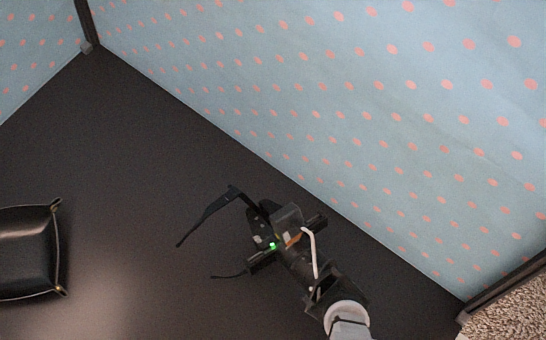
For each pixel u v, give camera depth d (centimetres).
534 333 177.2
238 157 111.6
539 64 52.9
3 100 109.0
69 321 96.8
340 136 87.2
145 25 101.5
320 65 77.0
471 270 91.0
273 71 85.8
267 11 75.5
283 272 102.4
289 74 83.6
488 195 73.7
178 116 114.9
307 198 108.6
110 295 99.1
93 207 105.9
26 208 101.5
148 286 100.2
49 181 107.7
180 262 102.3
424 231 91.8
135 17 101.7
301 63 79.5
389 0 60.0
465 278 94.3
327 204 108.1
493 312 179.9
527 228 73.1
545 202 67.0
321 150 94.3
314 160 98.4
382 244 105.4
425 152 76.1
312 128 90.9
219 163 110.9
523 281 79.2
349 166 92.2
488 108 62.1
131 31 107.1
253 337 97.2
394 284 102.2
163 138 112.7
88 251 102.3
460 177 74.9
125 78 118.3
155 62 110.6
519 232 75.0
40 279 99.2
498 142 65.1
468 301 98.8
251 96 96.0
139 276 100.8
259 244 89.8
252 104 97.9
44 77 115.7
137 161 110.3
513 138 62.9
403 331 98.6
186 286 100.5
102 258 101.9
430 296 101.5
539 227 71.2
